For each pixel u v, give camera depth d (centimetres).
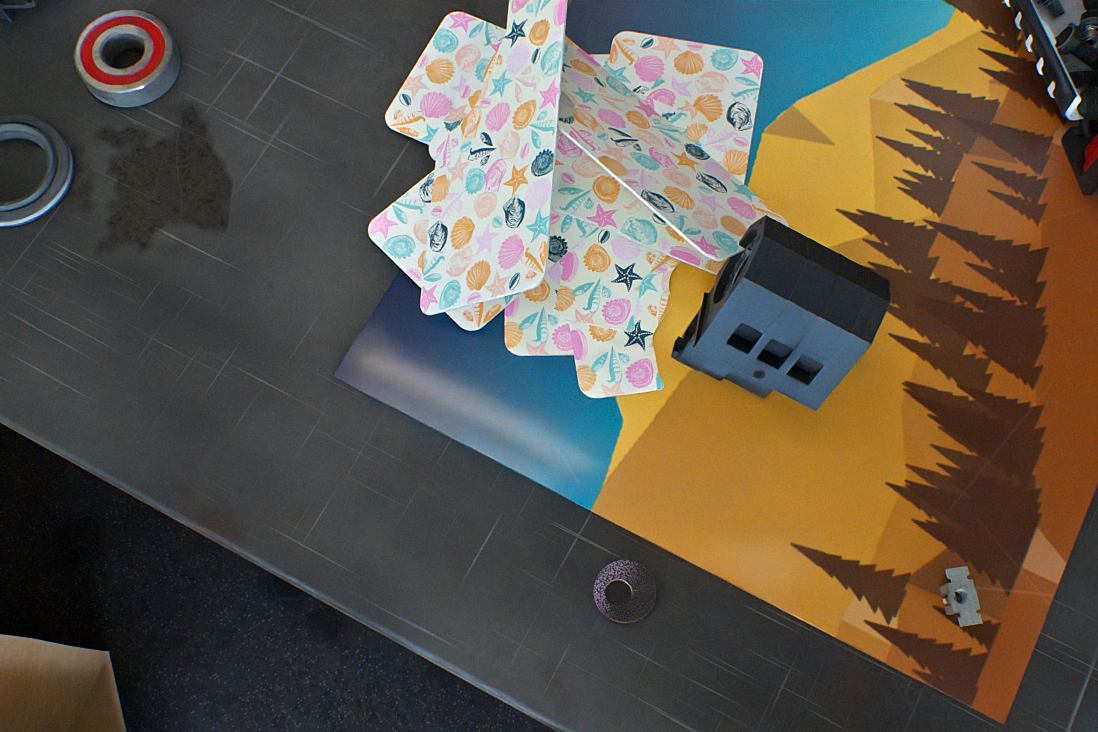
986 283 51.4
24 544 130.2
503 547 47.7
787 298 44.1
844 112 54.4
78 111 54.7
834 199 52.8
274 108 54.8
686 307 51.0
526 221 47.4
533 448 48.8
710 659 46.1
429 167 53.7
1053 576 47.0
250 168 53.7
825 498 48.1
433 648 46.3
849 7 56.4
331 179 53.5
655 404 49.5
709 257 46.0
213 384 50.1
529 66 50.1
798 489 48.2
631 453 48.7
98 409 49.7
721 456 48.7
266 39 56.1
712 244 46.7
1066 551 47.3
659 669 46.0
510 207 48.3
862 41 55.7
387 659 126.0
